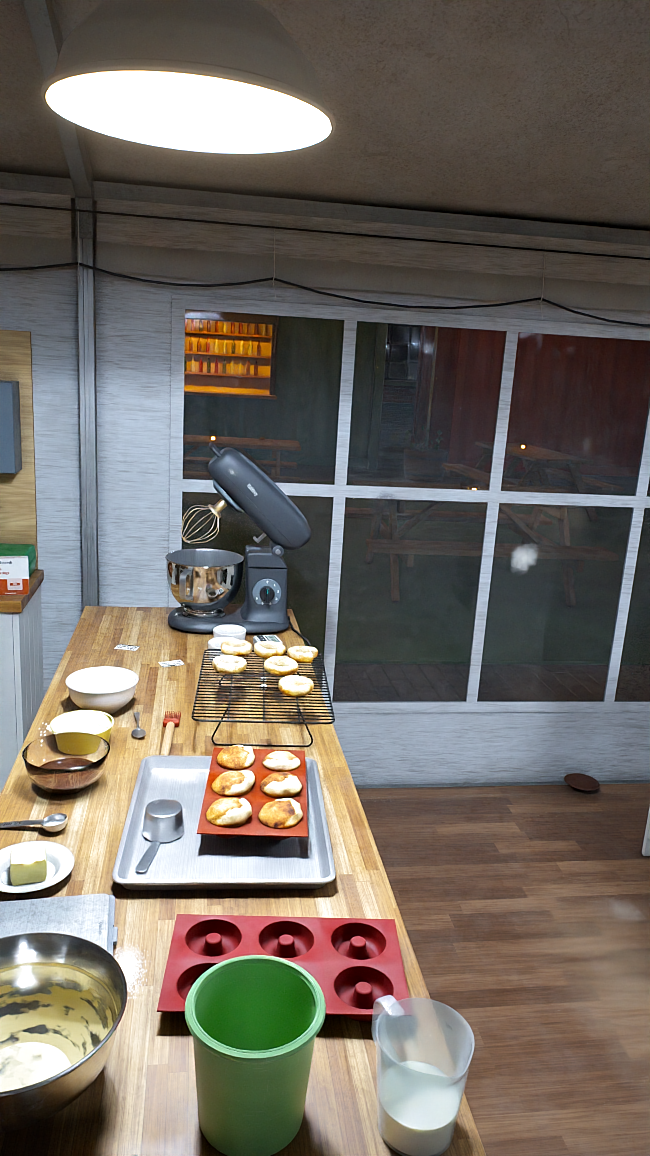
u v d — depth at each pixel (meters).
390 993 1.048
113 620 2.444
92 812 1.434
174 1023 0.997
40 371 2.867
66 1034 0.956
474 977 2.416
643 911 2.763
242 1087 0.801
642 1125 1.975
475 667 3.394
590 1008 2.327
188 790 1.523
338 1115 0.890
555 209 2.904
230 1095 0.808
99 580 3.086
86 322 2.799
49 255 2.715
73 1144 0.840
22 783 1.515
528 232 2.950
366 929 1.155
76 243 2.784
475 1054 2.147
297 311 2.935
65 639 3.126
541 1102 2.019
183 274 2.787
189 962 1.060
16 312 2.812
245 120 1.314
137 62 0.976
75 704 1.859
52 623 3.103
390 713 3.400
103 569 3.078
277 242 2.803
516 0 1.966
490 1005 2.314
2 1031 0.954
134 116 1.290
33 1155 0.827
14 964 0.979
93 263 2.804
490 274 2.927
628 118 2.381
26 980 0.984
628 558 3.367
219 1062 0.800
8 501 2.862
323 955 1.087
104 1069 0.928
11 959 0.978
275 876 1.287
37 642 2.920
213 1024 0.899
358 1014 0.994
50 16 1.935
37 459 2.942
